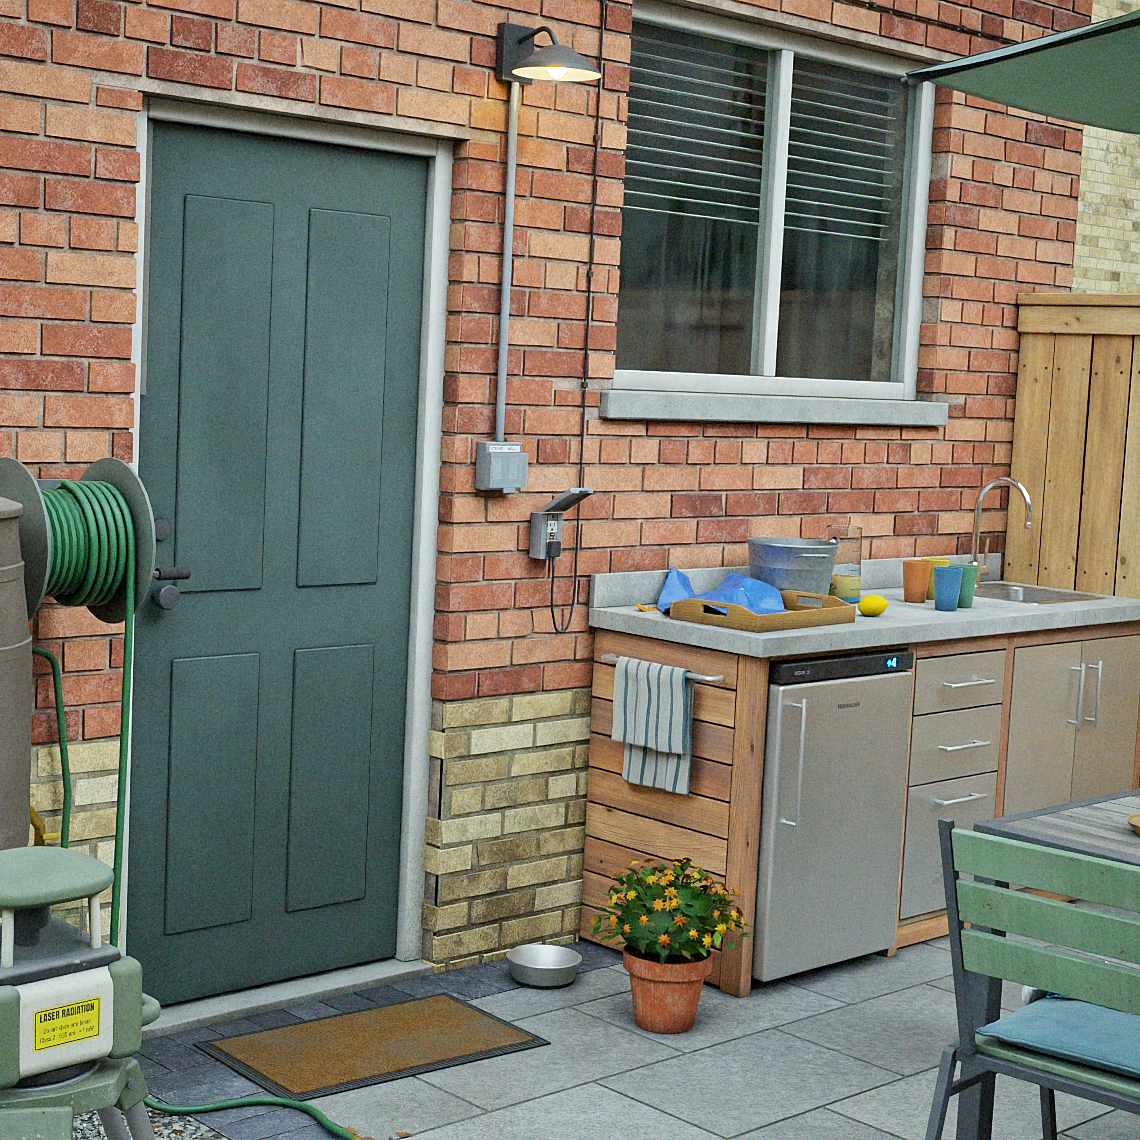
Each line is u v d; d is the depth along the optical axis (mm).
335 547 4768
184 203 4387
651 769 5075
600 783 5278
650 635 5086
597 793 5288
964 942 3226
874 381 6361
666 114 6944
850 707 5057
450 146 4849
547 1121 4073
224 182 4454
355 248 4715
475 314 4892
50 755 4207
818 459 5850
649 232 6948
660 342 7044
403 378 4863
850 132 6776
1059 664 5769
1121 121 4035
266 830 4724
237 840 4662
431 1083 4256
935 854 5443
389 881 5003
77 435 4170
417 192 4832
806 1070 4444
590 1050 4508
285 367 4620
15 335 4048
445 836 5001
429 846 5025
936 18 6011
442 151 4834
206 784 4585
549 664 5192
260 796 4701
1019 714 5654
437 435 4918
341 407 4736
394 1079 4261
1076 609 5759
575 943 5342
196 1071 4260
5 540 3514
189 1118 4003
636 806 5180
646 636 5149
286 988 4781
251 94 4382
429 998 4786
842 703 5032
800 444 5784
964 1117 3743
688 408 5398
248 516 4586
